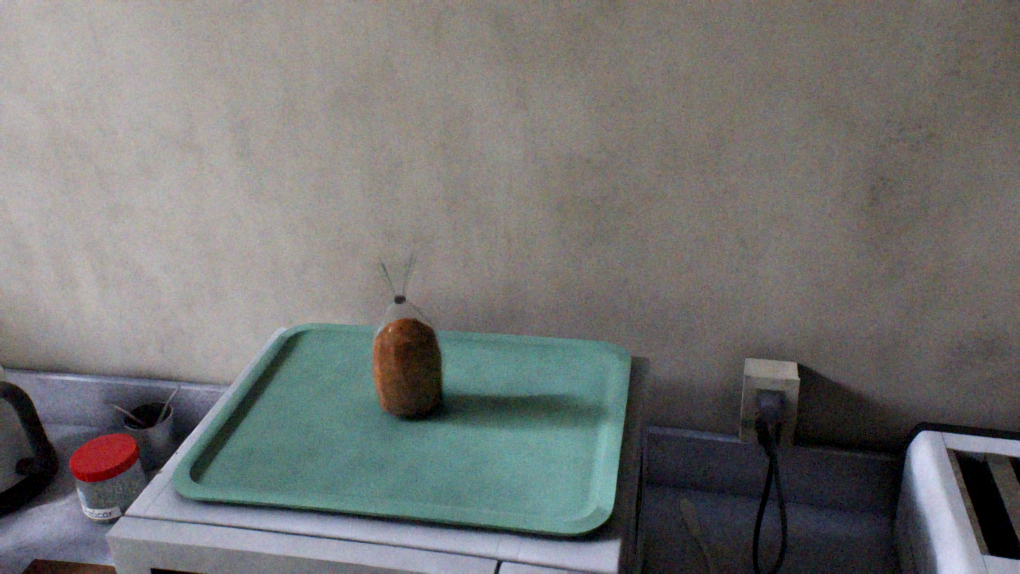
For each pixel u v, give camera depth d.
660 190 1.176
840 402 1.264
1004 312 1.155
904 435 1.267
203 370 1.496
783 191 1.142
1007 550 1.043
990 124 1.056
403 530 0.910
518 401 1.077
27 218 1.425
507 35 1.125
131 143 1.320
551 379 1.113
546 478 0.958
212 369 1.491
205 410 1.512
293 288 1.380
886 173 1.105
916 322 1.186
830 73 1.065
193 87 1.256
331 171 1.270
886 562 1.241
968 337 1.180
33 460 1.404
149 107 1.286
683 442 1.332
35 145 1.358
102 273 1.445
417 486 0.958
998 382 1.201
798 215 1.152
